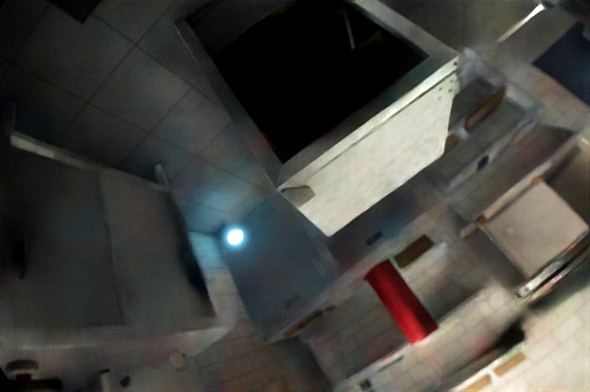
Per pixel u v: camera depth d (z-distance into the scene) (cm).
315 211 81.2
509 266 569.6
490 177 206.0
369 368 189.3
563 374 153.5
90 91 106.9
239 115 74.0
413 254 167.0
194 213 196.7
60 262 75.8
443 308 196.9
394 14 70.2
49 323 62.7
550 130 195.2
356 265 161.6
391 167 85.6
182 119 139.0
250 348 175.1
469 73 217.2
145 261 100.2
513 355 154.0
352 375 209.1
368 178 83.0
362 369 208.0
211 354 148.3
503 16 208.2
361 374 184.2
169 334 83.4
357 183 81.7
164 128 137.4
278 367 182.7
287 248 182.7
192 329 91.7
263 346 186.0
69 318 67.8
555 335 162.8
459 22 188.4
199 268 120.9
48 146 94.9
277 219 191.5
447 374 184.0
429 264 207.5
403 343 201.5
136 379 81.9
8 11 71.5
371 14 73.2
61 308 67.8
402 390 192.7
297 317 167.8
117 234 97.7
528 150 198.9
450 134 209.0
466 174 194.0
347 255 165.2
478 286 191.2
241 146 172.8
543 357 162.3
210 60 86.3
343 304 202.7
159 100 125.7
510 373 168.1
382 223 161.6
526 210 289.8
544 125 197.9
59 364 61.8
